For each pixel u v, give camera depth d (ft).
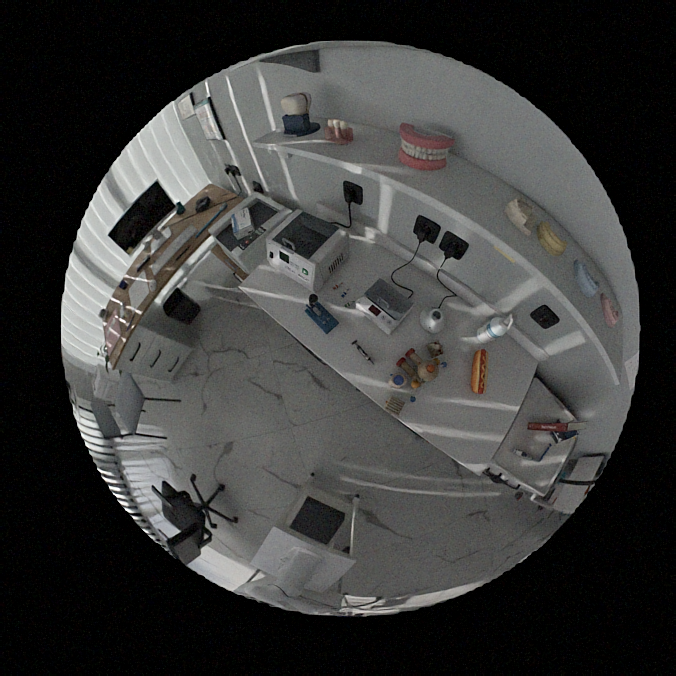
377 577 3.155
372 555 3.517
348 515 3.445
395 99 1.009
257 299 2.578
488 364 2.198
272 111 1.642
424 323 2.305
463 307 2.432
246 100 1.521
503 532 3.257
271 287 2.622
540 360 2.109
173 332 4.848
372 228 2.615
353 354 2.312
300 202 3.189
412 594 2.580
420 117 1.065
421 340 2.328
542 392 2.232
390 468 4.364
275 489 4.246
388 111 1.152
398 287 2.545
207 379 5.182
